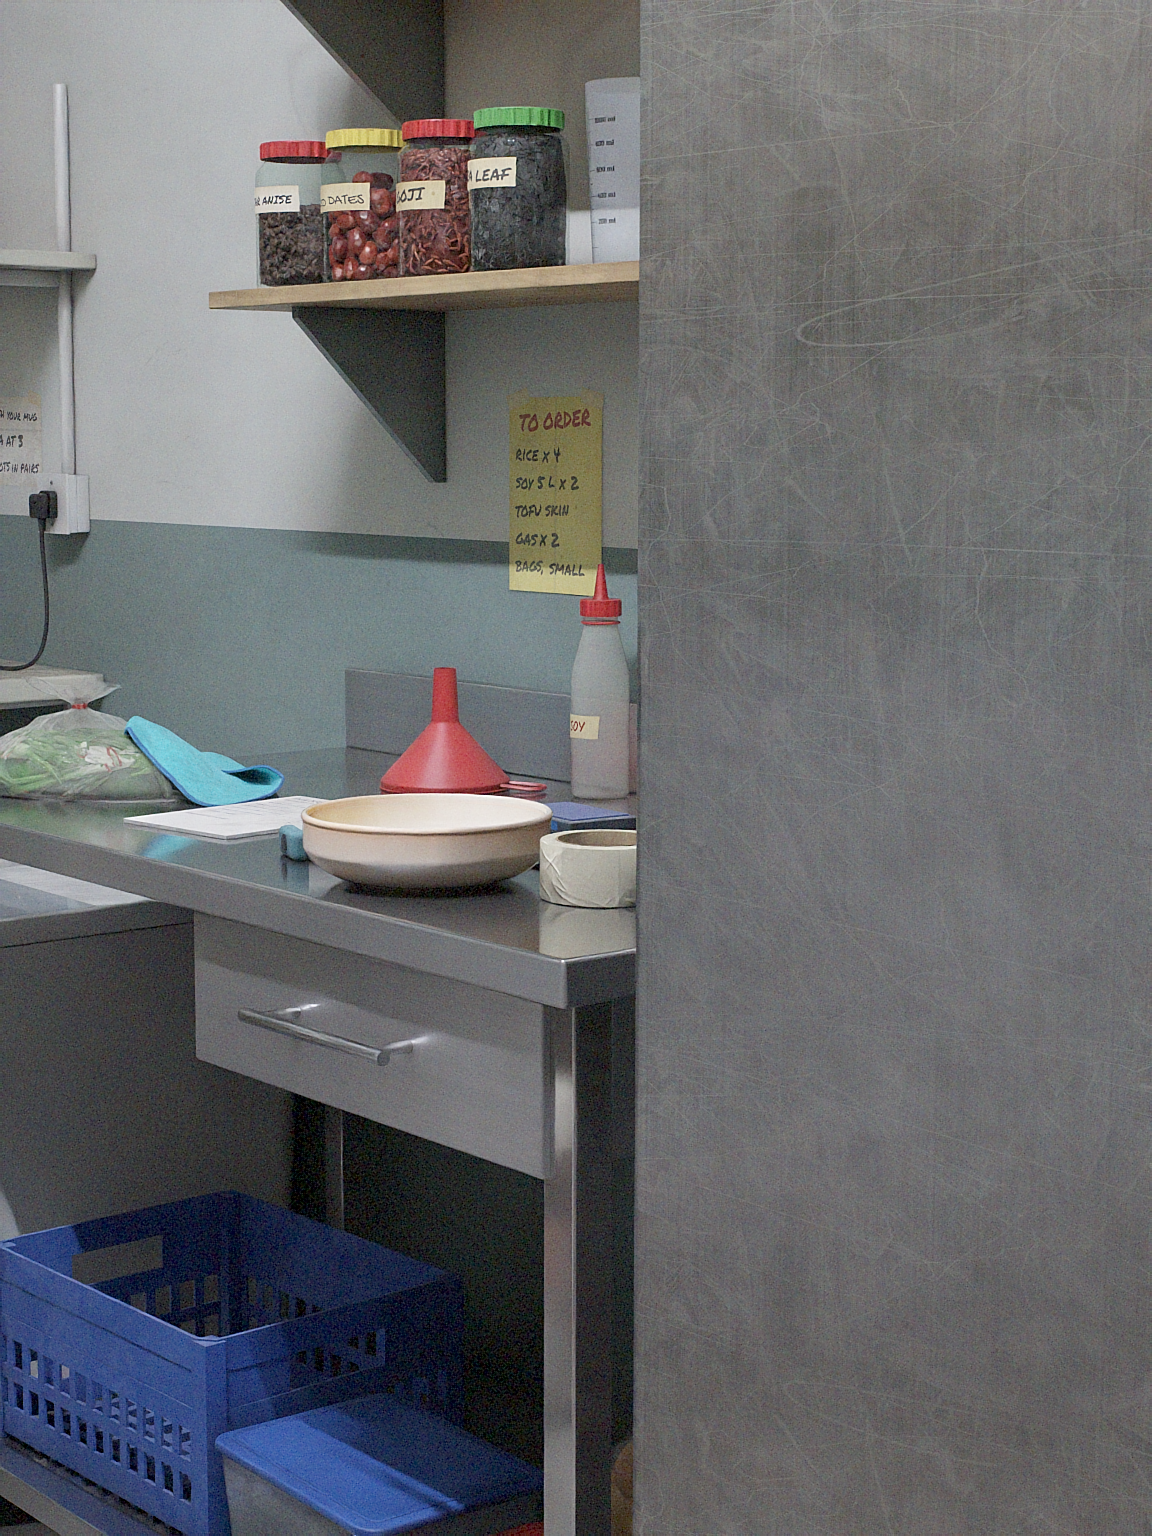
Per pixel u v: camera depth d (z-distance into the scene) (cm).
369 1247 266.9
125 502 337.3
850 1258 150.2
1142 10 127.8
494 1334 289.7
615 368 261.4
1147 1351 134.0
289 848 219.3
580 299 255.7
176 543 328.4
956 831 141.3
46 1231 270.4
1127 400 130.3
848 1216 150.0
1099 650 132.9
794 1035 152.3
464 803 218.7
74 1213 289.6
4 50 352.6
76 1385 255.9
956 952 142.0
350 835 201.5
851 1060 148.9
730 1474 159.7
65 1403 257.5
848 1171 149.7
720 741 155.2
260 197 271.8
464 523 282.5
